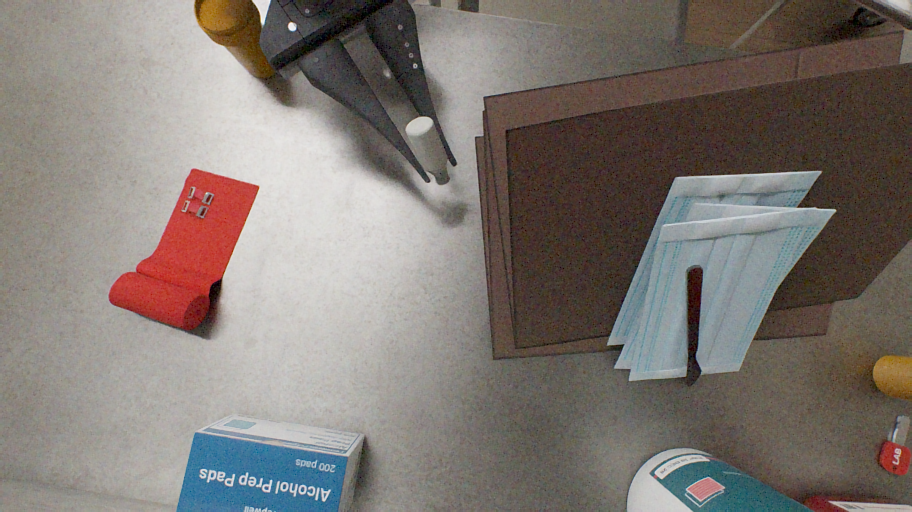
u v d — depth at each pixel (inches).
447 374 14.66
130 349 14.72
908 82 8.78
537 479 14.20
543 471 14.23
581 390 14.61
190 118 15.91
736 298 12.20
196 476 12.09
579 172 9.54
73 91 16.04
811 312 14.54
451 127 15.92
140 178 15.58
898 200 11.14
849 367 14.76
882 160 10.14
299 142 15.80
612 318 13.76
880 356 14.82
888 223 11.75
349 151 15.77
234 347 14.75
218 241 15.24
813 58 11.79
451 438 14.36
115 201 15.45
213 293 15.01
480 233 15.36
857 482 14.24
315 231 15.34
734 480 11.44
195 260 15.14
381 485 14.14
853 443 14.41
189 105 15.99
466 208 15.48
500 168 12.51
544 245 11.03
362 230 15.35
